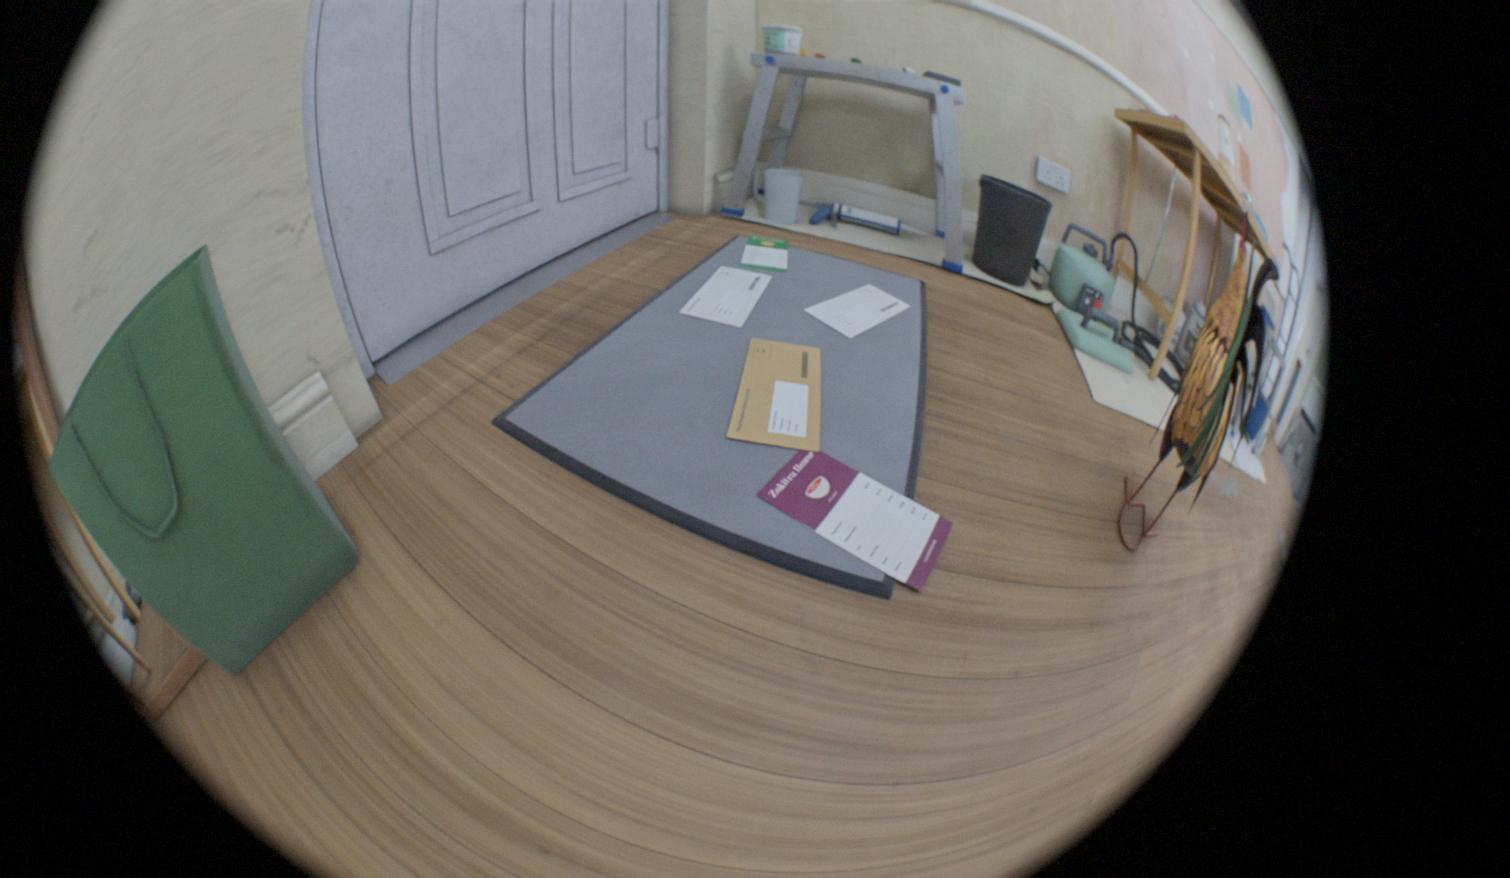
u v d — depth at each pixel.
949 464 0.424
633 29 0.872
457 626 0.264
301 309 0.345
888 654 0.238
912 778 0.101
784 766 0.158
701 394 0.550
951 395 0.536
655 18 0.924
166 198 0.113
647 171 1.135
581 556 0.351
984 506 0.358
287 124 0.253
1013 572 0.268
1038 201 0.731
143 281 0.099
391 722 0.145
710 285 0.817
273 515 0.198
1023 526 0.315
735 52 1.108
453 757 0.137
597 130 0.900
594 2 0.723
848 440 0.470
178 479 0.094
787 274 0.873
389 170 0.508
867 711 0.191
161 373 0.090
